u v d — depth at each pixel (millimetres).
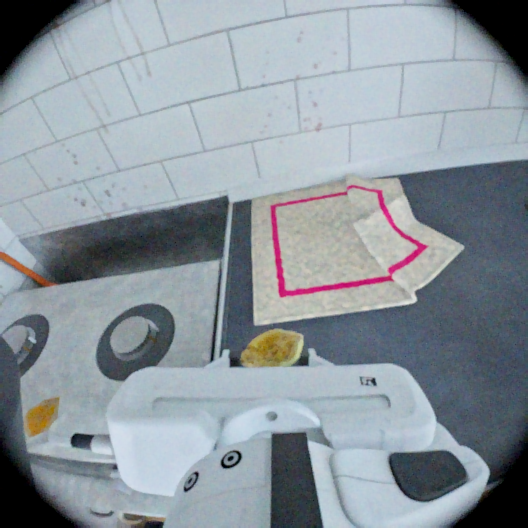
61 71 442
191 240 748
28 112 487
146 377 189
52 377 459
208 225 712
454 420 284
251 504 75
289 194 631
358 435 136
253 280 475
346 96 503
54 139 534
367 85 488
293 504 69
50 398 431
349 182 593
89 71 449
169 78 471
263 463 90
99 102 491
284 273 473
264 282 468
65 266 805
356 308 402
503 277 390
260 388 178
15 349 494
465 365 321
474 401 291
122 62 445
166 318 503
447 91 489
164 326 492
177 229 719
